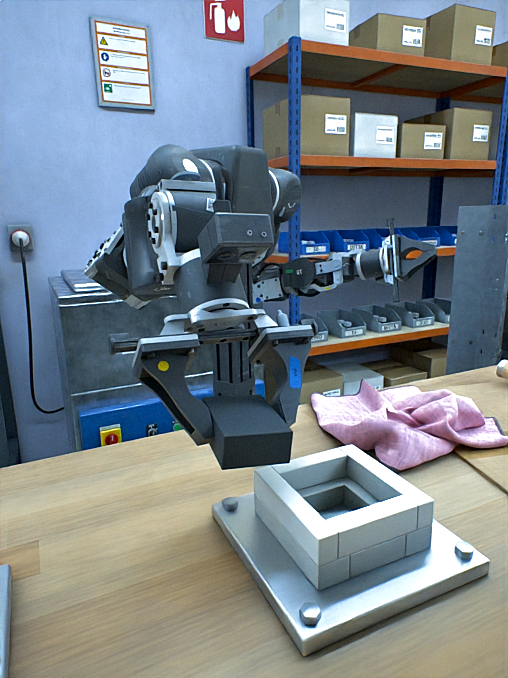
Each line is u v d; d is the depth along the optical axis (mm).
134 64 2093
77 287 1601
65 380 1774
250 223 336
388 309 2637
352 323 2562
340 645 288
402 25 2172
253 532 370
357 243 2333
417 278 3056
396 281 965
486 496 433
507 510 413
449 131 2416
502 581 335
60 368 2038
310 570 317
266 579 322
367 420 499
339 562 314
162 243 401
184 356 357
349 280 1046
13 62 1923
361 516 324
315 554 308
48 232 2097
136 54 2089
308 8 1979
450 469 479
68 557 366
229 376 952
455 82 2620
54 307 1837
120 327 1639
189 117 2248
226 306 381
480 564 335
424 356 2742
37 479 476
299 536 326
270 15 2151
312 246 2229
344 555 315
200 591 330
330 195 2657
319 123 2088
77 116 2053
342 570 317
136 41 2079
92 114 2075
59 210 2098
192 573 346
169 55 2157
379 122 2239
